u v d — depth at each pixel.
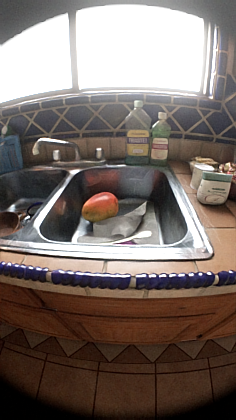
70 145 0.618
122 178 0.690
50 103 0.604
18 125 0.662
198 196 0.442
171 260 0.290
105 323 0.465
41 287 0.291
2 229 0.554
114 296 0.292
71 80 0.596
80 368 0.709
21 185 0.716
